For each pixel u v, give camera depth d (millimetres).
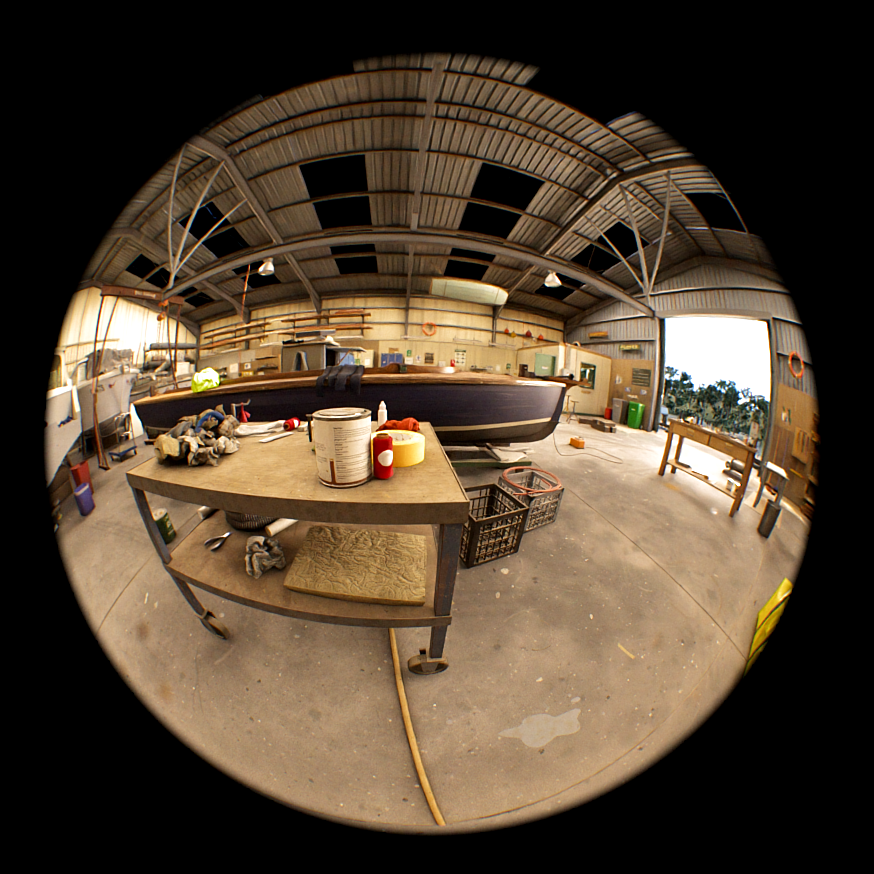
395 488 414
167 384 3572
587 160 1566
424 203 4046
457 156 2353
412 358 9835
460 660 647
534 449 3342
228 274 5209
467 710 438
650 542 1162
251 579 467
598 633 652
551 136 1283
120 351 1832
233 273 5277
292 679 457
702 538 991
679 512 1437
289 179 2358
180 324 6395
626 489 2021
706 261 1923
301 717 319
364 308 9113
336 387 1379
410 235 2037
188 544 485
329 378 1399
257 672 423
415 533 785
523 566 1154
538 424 2681
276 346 8979
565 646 639
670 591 704
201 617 426
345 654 628
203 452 402
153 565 585
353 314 8710
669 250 2896
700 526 1140
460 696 496
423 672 558
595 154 1257
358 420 383
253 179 1790
